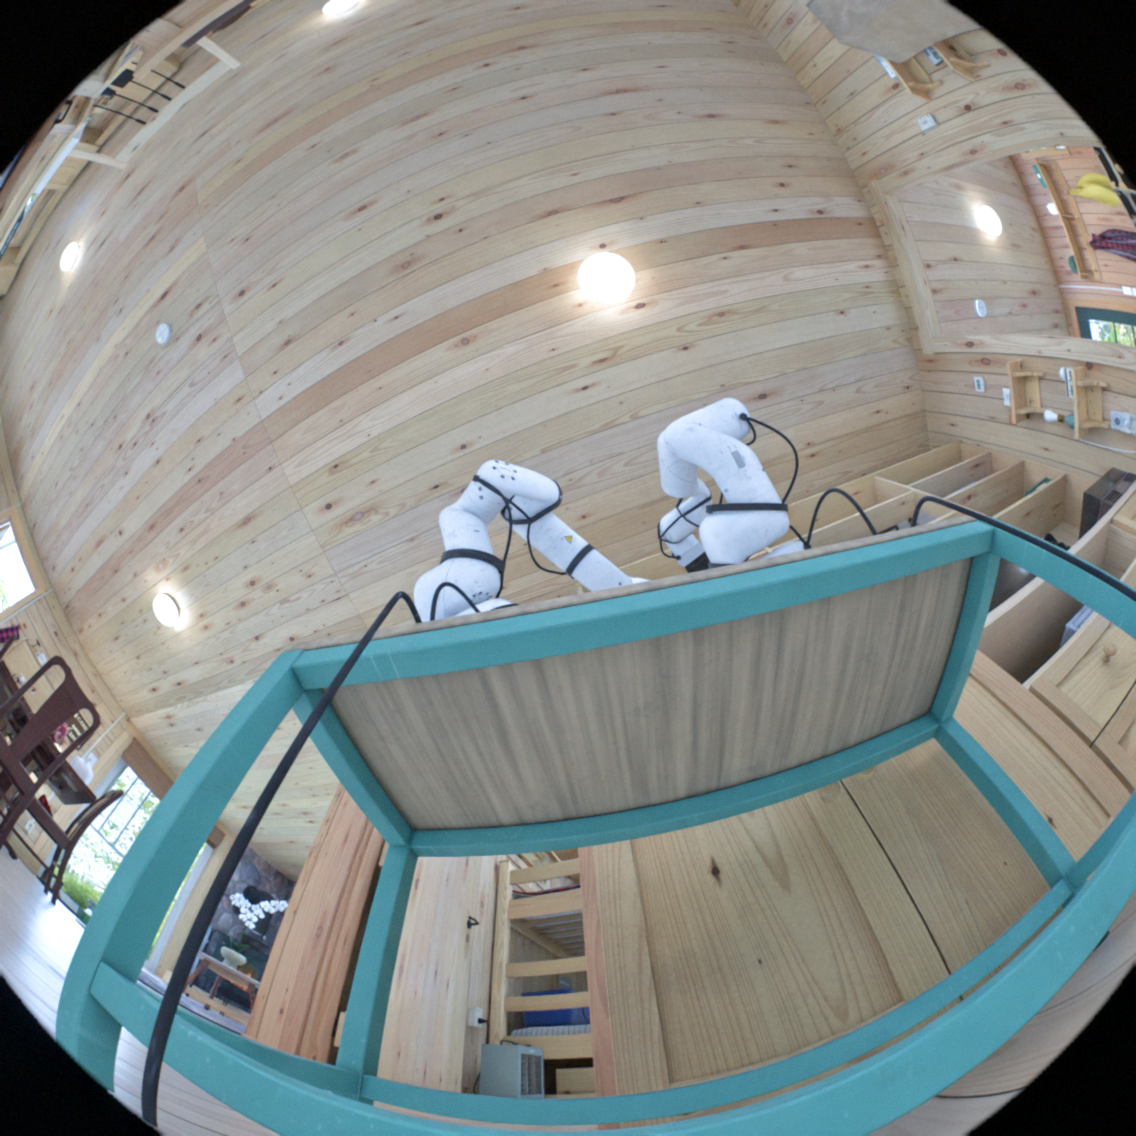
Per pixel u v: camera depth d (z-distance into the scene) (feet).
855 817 1.392
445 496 6.614
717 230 4.983
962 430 5.266
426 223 4.831
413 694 1.263
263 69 2.421
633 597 1.126
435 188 4.574
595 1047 1.577
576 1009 4.878
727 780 1.494
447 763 1.390
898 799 1.340
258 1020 1.714
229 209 4.096
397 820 1.469
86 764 3.778
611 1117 0.438
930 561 1.040
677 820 1.433
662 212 4.883
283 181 4.083
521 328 5.639
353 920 3.181
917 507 1.117
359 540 6.831
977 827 0.992
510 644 1.084
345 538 6.803
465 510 2.697
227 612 7.285
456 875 5.499
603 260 4.907
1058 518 3.337
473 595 2.287
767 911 1.234
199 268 4.498
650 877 1.610
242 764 0.791
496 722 1.314
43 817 2.341
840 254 4.992
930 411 5.964
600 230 5.024
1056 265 3.700
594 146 4.361
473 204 4.754
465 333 5.624
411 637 1.148
